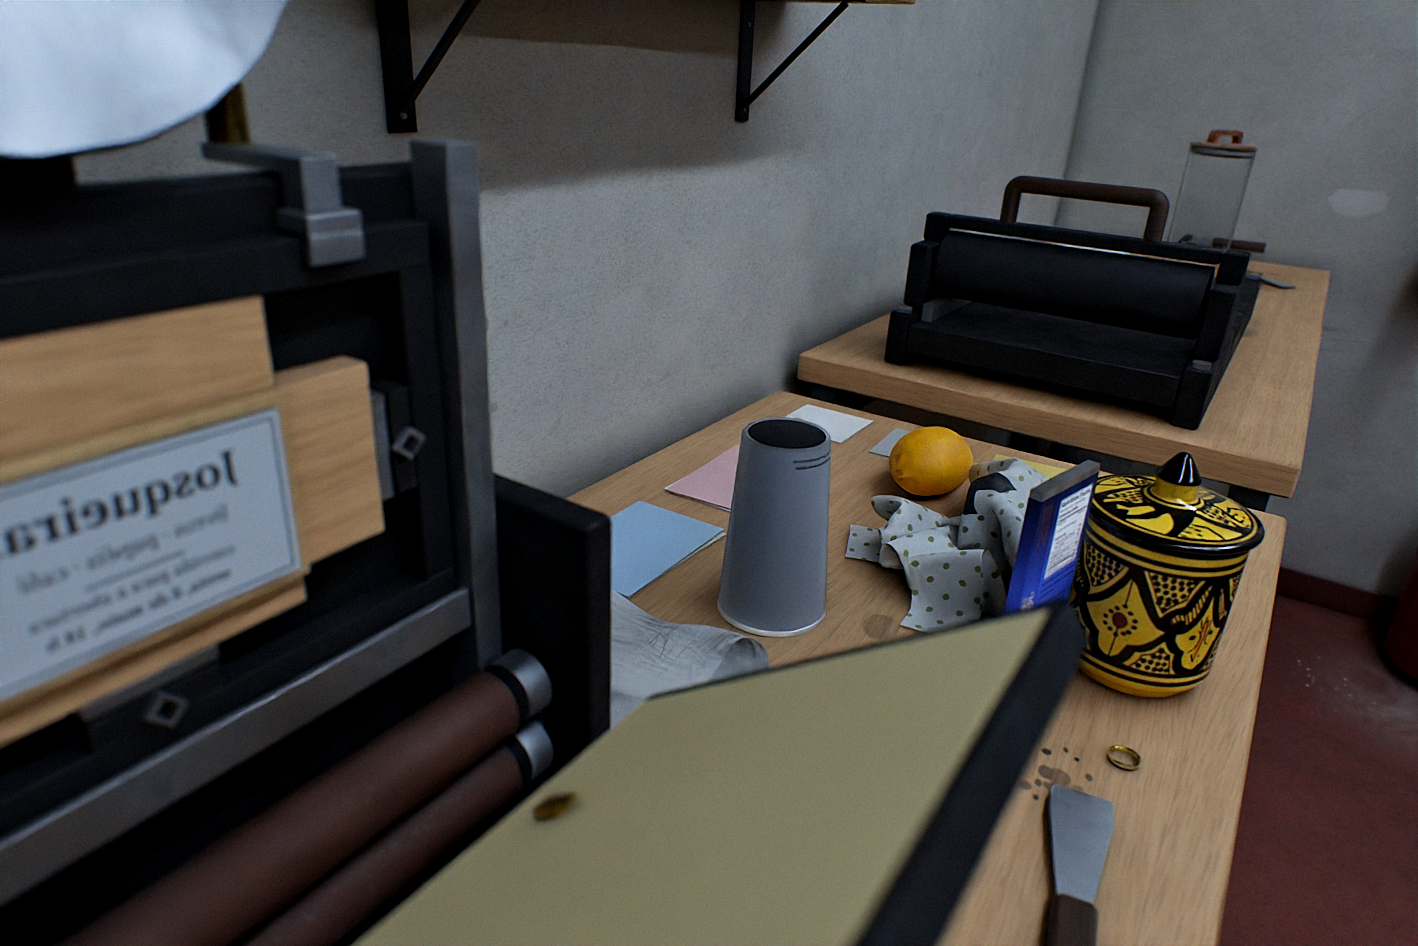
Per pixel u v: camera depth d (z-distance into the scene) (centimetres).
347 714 44.8
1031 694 23.5
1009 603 61.5
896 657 29.2
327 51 61.4
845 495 96.0
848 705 27.2
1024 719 22.8
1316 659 214.4
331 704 40.8
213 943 34.2
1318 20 201.3
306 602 41.0
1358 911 148.5
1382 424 218.0
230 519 34.2
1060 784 58.1
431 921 26.3
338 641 41.1
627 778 30.1
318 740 43.7
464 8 60.4
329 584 41.9
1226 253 108.0
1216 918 49.4
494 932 23.6
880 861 18.4
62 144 27.1
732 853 21.7
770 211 116.3
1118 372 110.5
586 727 49.1
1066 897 48.1
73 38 27.8
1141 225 233.0
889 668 28.6
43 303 27.9
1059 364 114.1
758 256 116.7
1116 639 64.9
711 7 95.2
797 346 132.8
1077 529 63.7
